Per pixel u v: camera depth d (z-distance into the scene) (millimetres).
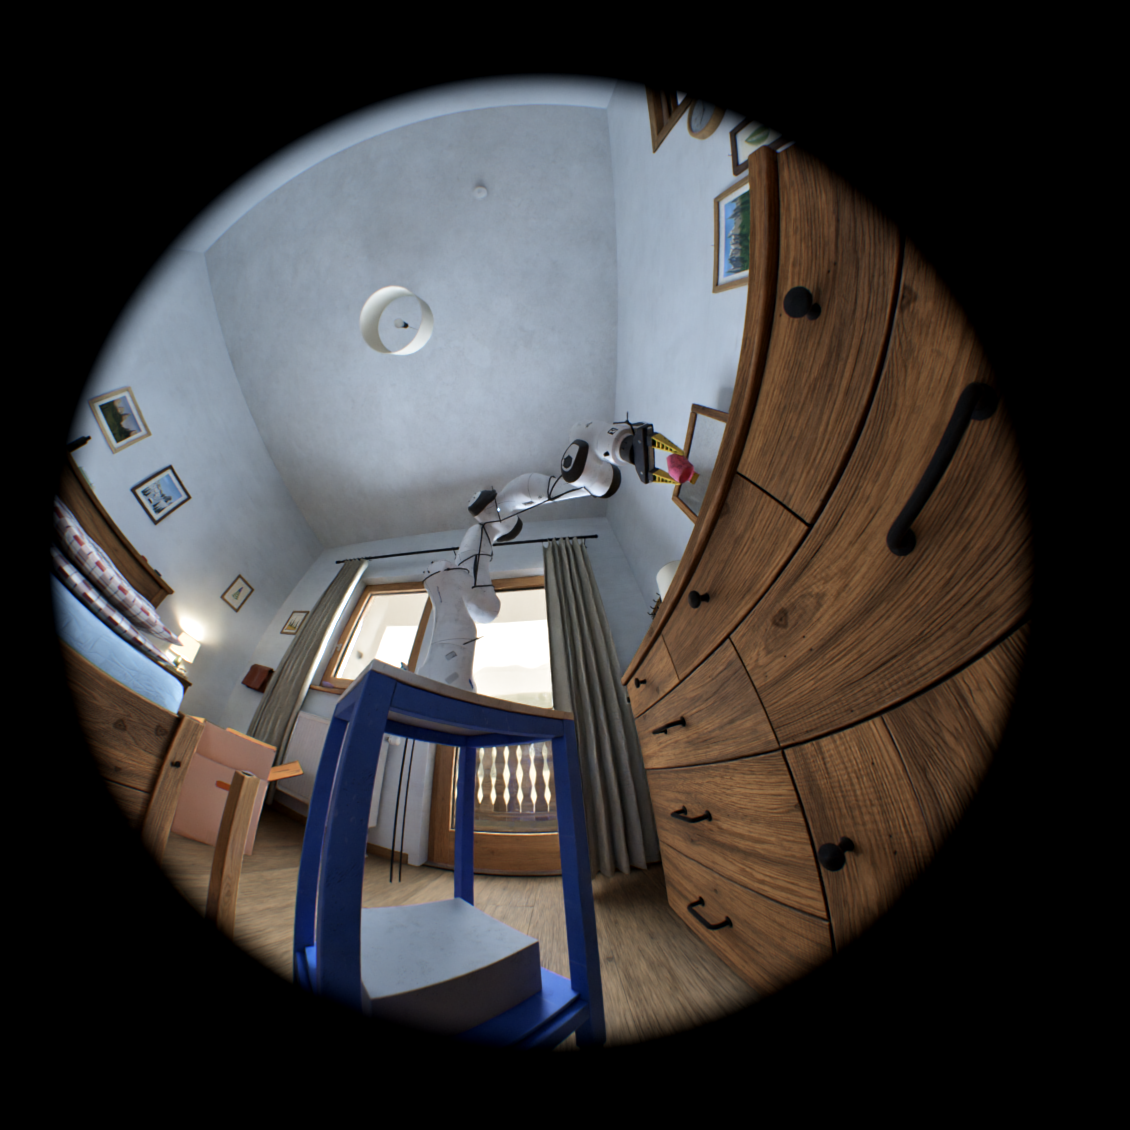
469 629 539
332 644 1624
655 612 1479
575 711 1064
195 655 807
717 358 630
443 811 854
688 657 403
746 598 257
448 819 823
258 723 829
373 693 210
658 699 530
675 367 908
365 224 551
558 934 233
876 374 56
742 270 325
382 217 551
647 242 636
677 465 364
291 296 749
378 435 1838
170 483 626
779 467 183
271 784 614
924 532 51
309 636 1383
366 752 166
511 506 794
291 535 2089
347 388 1478
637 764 868
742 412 205
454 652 474
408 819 754
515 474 2275
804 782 119
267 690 1025
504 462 2181
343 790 127
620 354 1479
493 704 321
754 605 247
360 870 84
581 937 115
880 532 87
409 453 2011
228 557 1261
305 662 1242
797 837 92
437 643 485
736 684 265
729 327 509
